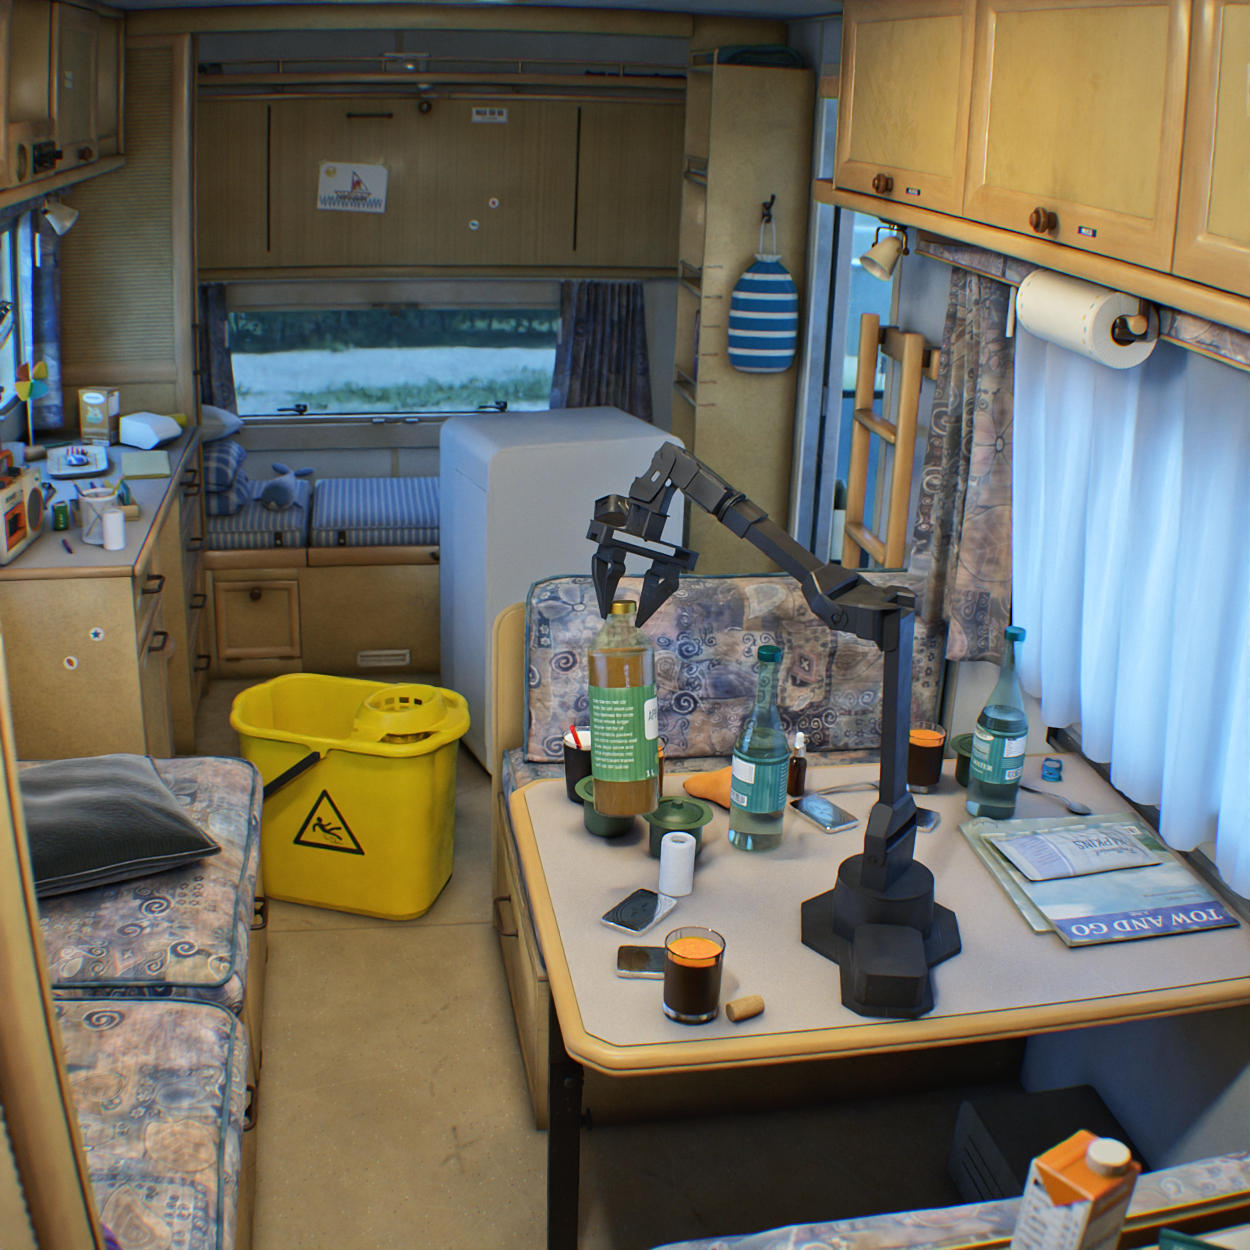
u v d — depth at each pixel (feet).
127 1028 6.482
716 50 12.011
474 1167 7.956
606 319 15.760
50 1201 2.592
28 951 2.896
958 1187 7.883
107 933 7.223
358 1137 8.130
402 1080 8.660
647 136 14.861
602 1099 8.301
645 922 6.156
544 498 11.788
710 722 9.630
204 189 14.209
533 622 9.236
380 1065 8.785
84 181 12.209
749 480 13.419
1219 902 6.425
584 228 15.087
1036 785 7.581
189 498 12.867
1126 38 5.343
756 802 6.716
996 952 6.061
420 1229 7.450
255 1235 7.289
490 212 14.850
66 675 9.438
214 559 13.861
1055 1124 7.562
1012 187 6.490
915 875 6.115
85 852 7.402
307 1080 8.590
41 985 2.984
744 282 12.576
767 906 6.368
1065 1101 7.751
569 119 14.655
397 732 9.973
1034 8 6.083
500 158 14.671
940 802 7.365
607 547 6.074
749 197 12.505
